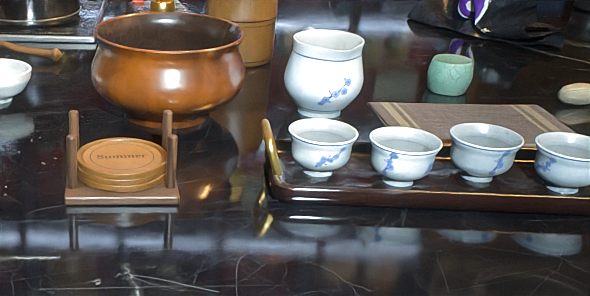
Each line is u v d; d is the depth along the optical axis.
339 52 0.758
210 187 0.671
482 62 0.982
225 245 0.585
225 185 0.675
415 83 0.911
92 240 0.592
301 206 0.641
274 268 0.557
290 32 1.102
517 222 0.617
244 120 0.808
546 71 0.950
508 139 0.669
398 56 1.003
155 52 0.721
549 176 0.640
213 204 0.643
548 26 1.044
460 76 0.860
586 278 0.546
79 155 0.669
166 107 0.743
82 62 0.979
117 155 0.673
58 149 0.742
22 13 1.067
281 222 0.617
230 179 0.685
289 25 1.135
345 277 0.547
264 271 0.554
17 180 0.683
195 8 1.223
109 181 0.641
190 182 0.680
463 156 0.654
